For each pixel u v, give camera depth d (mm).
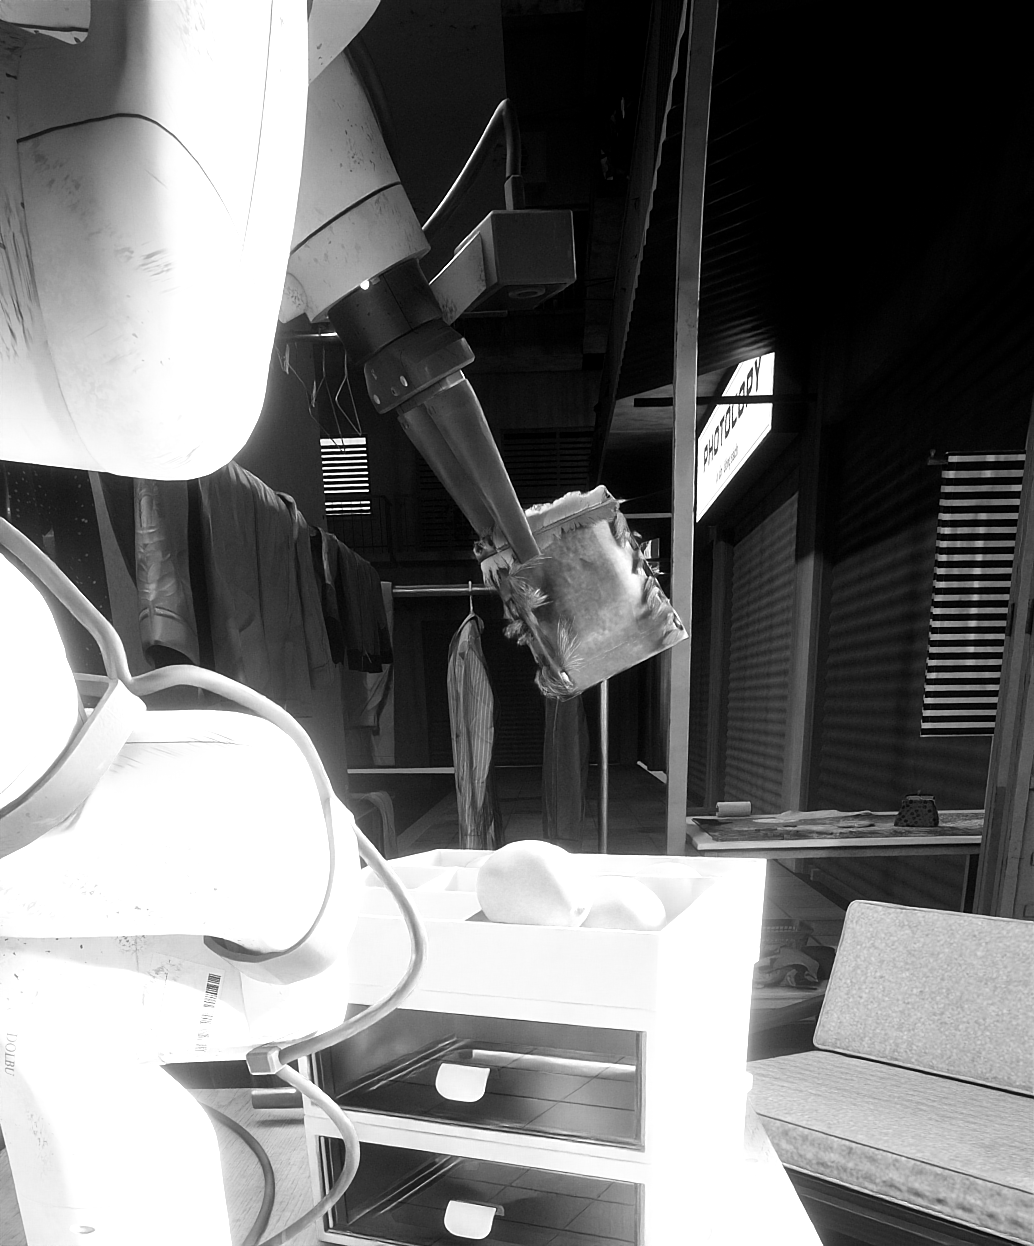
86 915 444
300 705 1668
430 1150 801
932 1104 1995
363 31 1701
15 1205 953
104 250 286
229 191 305
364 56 596
